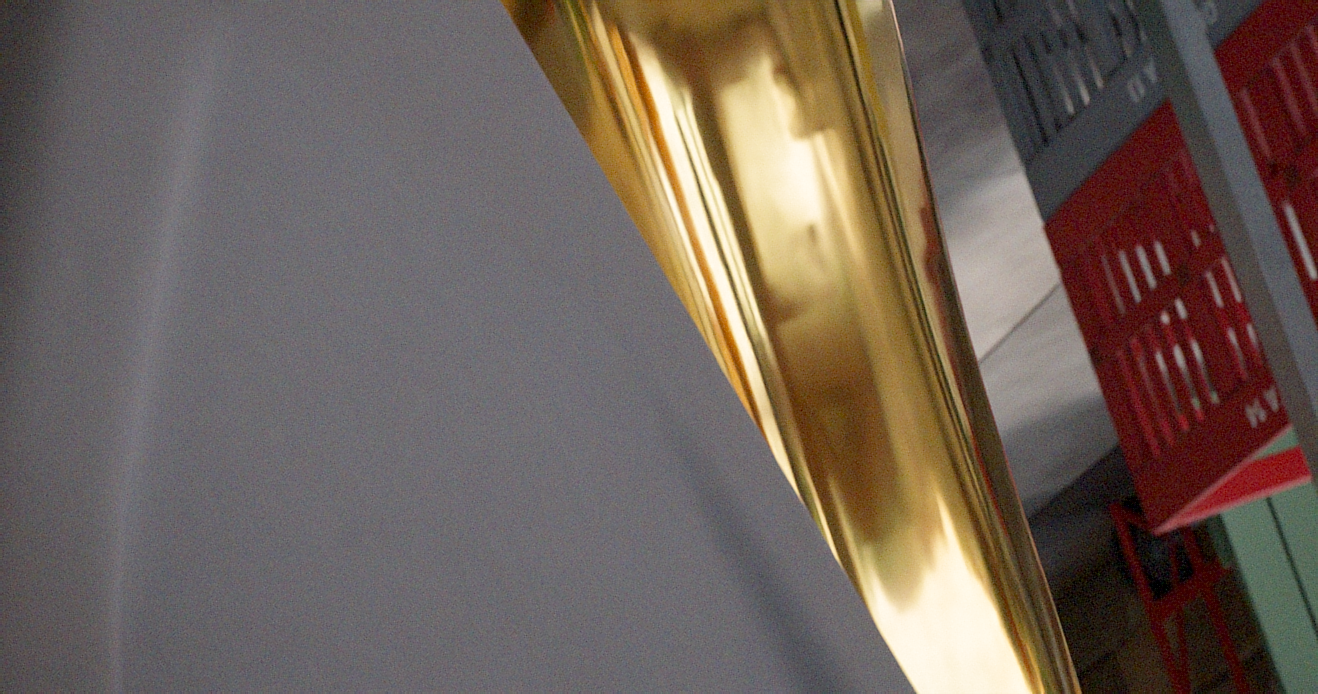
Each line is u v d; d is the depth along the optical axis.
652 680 0.060
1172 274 2.602
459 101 0.067
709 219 0.162
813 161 0.163
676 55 0.162
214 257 0.057
